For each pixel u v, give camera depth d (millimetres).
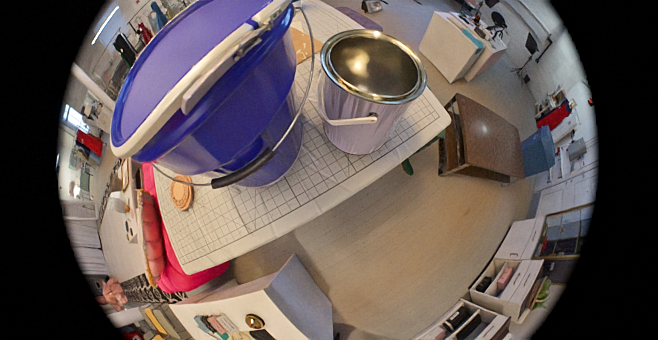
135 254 959
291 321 464
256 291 495
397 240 1236
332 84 243
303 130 463
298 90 499
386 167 437
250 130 177
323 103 343
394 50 297
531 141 1051
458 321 712
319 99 322
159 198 399
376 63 358
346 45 309
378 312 1039
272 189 421
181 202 381
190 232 378
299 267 1076
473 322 486
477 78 1783
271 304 479
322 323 660
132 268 825
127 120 91
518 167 936
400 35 1914
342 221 1287
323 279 1153
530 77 1820
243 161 227
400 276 1142
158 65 111
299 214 406
